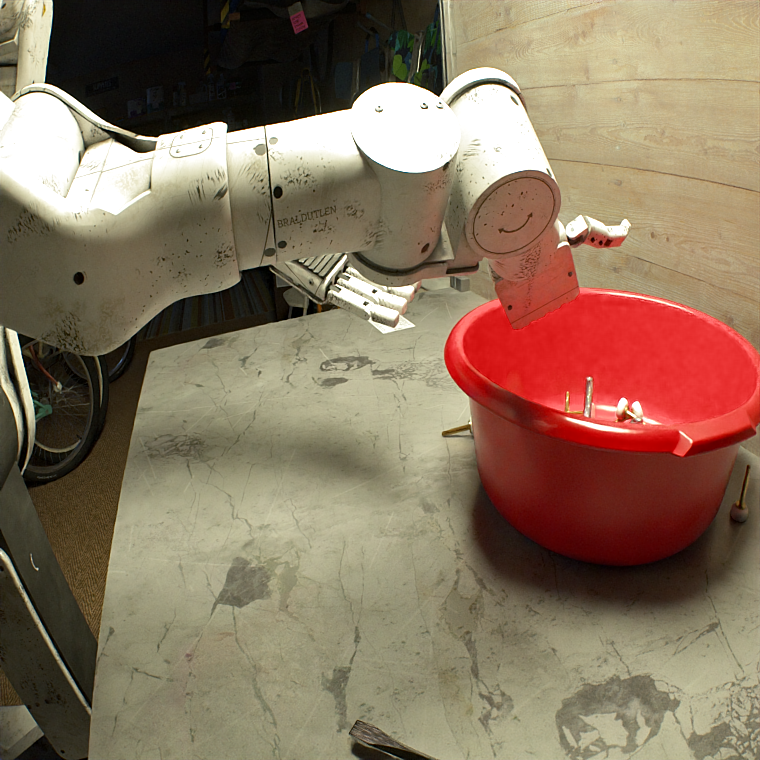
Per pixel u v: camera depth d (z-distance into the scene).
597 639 0.376
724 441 0.339
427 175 0.310
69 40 3.907
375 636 0.413
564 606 0.415
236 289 5.396
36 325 0.265
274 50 3.285
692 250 0.625
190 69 5.949
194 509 0.583
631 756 0.278
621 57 0.681
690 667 0.325
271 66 5.725
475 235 0.360
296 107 3.855
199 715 0.342
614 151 0.745
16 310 0.254
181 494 0.611
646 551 0.413
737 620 0.347
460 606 0.434
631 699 0.318
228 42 3.194
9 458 0.450
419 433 0.708
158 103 5.588
